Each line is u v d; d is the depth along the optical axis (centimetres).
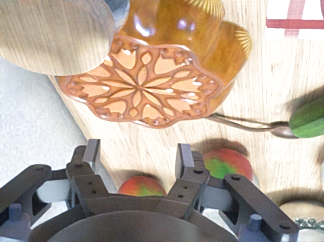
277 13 43.7
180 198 22.1
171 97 47.9
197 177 25.3
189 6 41.5
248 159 67.6
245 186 24.7
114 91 48.1
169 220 16.9
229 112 58.4
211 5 42.3
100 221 16.7
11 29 29.0
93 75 46.2
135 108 50.1
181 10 41.4
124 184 73.2
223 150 63.3
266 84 53.0
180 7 41.5
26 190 22.9
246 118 59.1
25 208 23.0
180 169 27.2
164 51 41.9
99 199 21.1
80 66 31.3
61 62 31.2
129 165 73.3
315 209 73.3
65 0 26.6
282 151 64.8
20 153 51.7
